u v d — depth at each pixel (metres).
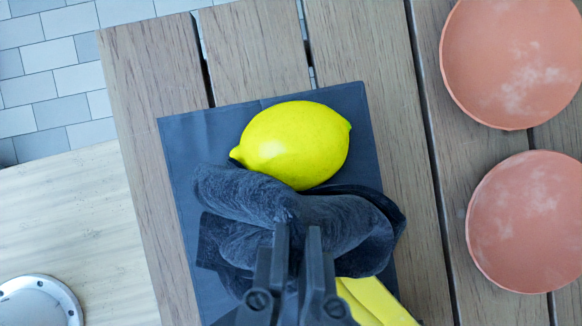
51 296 0.397
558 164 0.293
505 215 0.306
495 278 0.295
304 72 0.300
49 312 0.380
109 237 0.403
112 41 0.296
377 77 0.301
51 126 1.144
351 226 0.206
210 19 0.296
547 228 0.308
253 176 0.200
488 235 0.308
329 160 0.242
